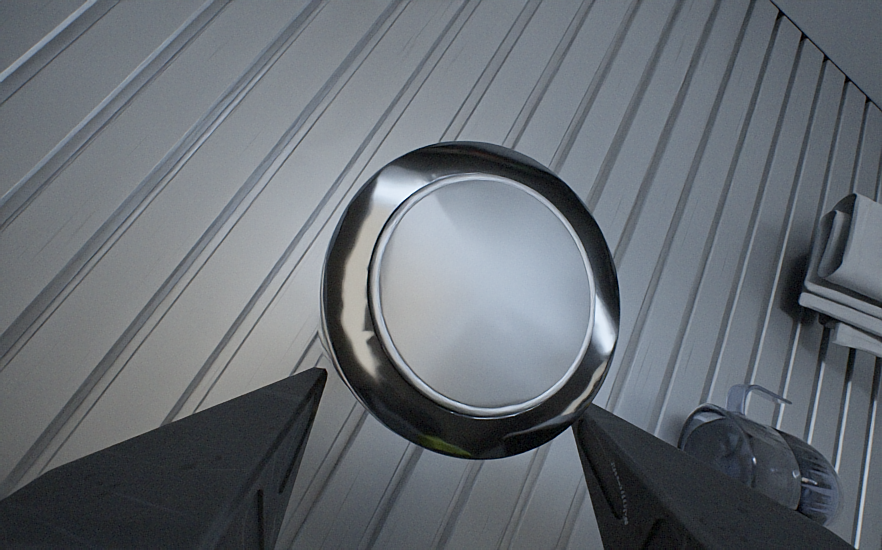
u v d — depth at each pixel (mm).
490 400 77
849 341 346
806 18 457
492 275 82
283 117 250
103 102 219
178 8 240
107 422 197
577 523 271
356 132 265
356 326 73
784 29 458
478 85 318
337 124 261
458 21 322
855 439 380
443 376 75
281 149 256
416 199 79
